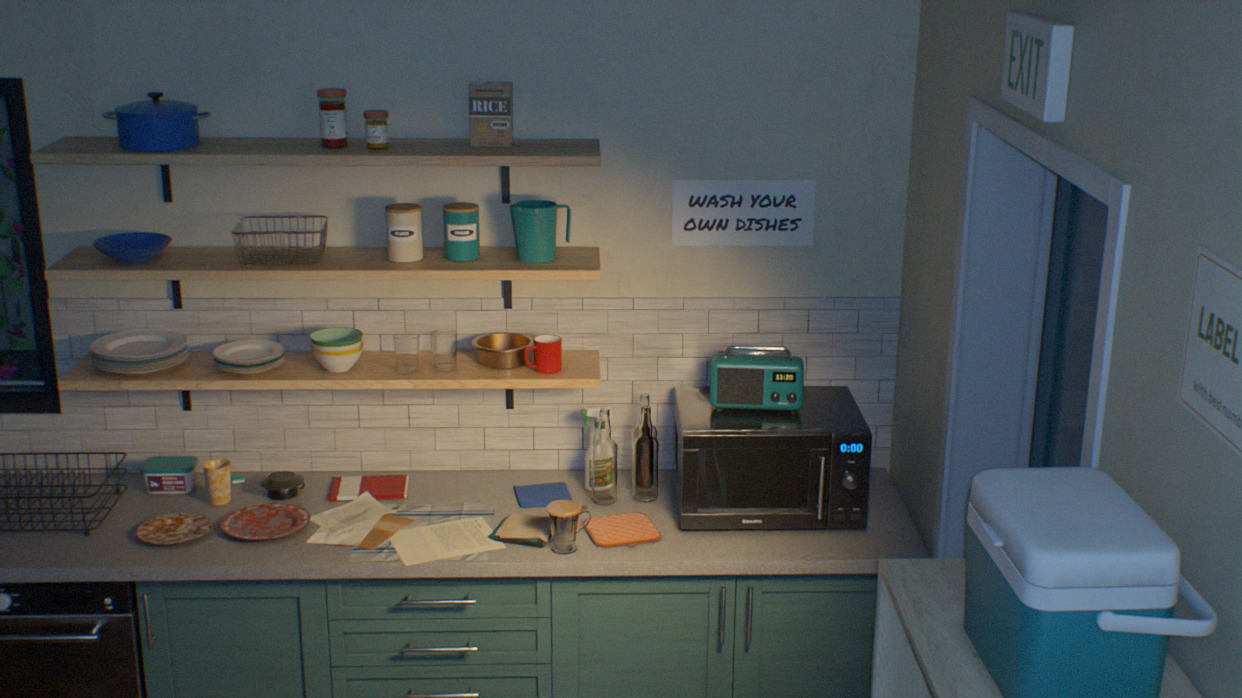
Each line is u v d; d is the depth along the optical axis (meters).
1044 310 3.696
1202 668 2.276
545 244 4.096
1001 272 3.670
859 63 4.178
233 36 4.080
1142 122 2.509
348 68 4.120
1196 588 2.295
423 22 4.090
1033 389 3.758
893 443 4.499
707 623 4.026
